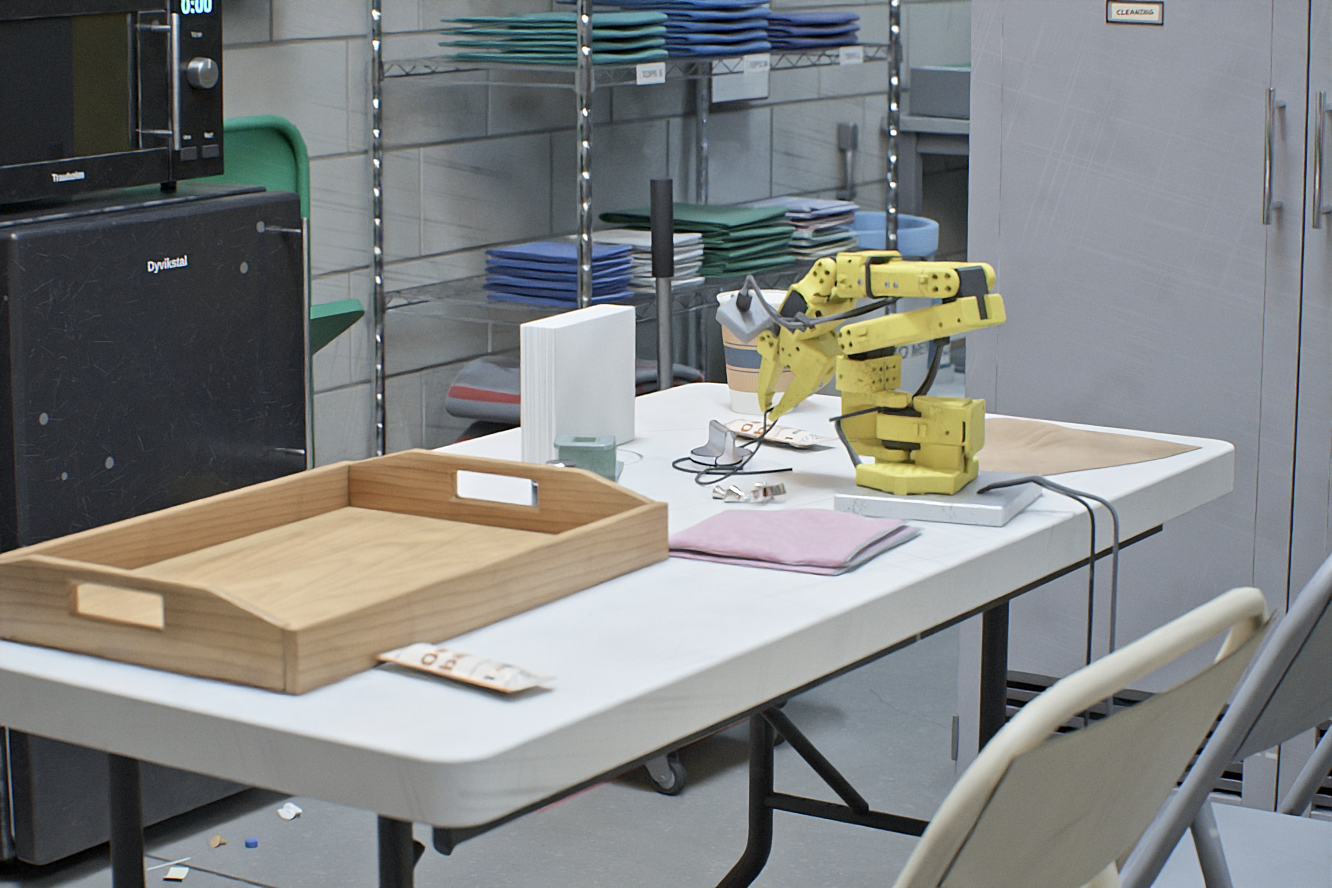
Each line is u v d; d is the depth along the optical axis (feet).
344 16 16.075
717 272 17.089
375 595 6.819
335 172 16.168
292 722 5.878
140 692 6.084
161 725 6.047
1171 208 11.377
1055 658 11.985
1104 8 11.392
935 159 22.140
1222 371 11.370
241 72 15.406
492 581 6.654
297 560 7.168
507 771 5.748
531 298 16.041
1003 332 11.876
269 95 15.620
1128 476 8.377
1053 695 5.536
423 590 6.421
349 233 16.333
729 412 9.375
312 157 16.005
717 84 19.143
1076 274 11.653
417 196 16.818
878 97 21.287
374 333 16.438
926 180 22.052
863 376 7.952
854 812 9.258
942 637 16.191
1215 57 11.168
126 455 12.042
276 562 7.145
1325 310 11.089
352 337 16.463
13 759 11.830
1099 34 11.423
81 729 6.184
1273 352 11.237
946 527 7.702
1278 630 6.997
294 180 15.234
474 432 16.604
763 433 8.206
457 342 17.300
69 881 12.087
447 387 17.266
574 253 16.052
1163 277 11.445
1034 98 11.626
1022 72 11.636
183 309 12.242
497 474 7.525
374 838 12.715
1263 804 11.564
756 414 9.330
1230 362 11.345
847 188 20.901
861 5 20.960
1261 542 11.394
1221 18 11.126
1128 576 11.741
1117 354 11.610
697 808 13.167
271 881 12.138
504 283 16.212
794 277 19.093
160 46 12.469
